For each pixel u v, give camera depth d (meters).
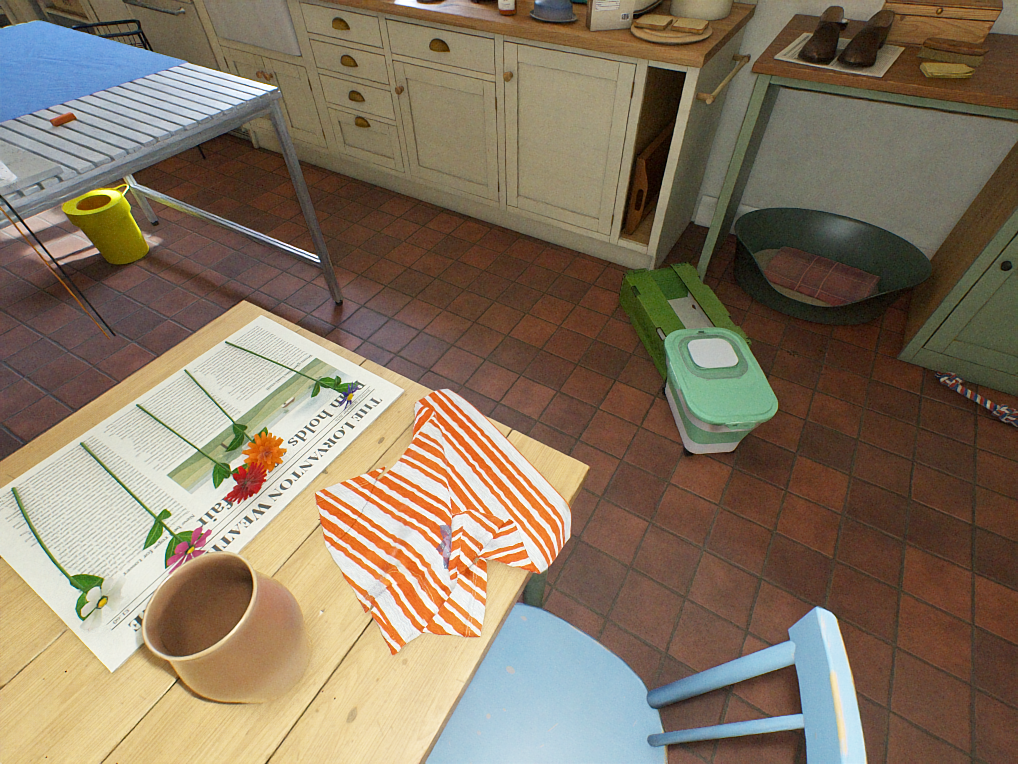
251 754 0.592
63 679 0.647
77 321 2.217
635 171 2.115
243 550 0.750
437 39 2.145
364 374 0.967
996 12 1.557
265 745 0.597
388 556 0.733
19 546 0.756
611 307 2.243
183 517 0.781
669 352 1.675
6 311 2.263
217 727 0.610
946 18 1.610
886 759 1.196
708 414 1.500
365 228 2.681
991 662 1.325
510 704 0.871
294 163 1.816
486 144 2.346
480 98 2.224
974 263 1.692
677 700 0.803
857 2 1.871
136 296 2.326
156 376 0.979
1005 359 1.828
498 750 0.830
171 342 2.127
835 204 2.304
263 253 2.539
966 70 1.494
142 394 0.950
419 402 0.924
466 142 2.406
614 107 1.946
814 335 2.110
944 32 1.630
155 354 2.082
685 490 1.646
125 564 0.735
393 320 2.203
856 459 1.718
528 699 0.875
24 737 0.609
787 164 2.299
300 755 0.590
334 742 0.598
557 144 2.172
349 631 0.675
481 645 0.661
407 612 0.683
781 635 1.364
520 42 1.977
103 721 0.617
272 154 3.244
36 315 2.245
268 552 0.747
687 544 1.528
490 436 0.874
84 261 2.503
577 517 1.588
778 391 1.915
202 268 2.461
